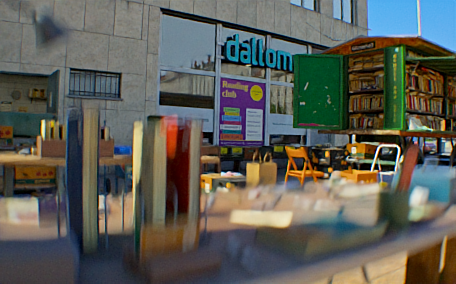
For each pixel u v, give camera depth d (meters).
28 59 7.360
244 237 0.660
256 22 10.753
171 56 9.623
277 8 11.211
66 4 7.760
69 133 0.580
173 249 0.481
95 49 8.169
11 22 7.131
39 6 7.438
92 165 0.520
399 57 5.467
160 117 6.276
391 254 0.608
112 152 2.390
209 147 6.215
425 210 0.868
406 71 5.591
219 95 10.310
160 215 0.579
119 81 8.625
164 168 0.582
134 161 0.659
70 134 0.573
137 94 8.768
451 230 0.749
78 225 0.522
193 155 0.608
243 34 10.918
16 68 7.229
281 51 11.340
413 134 5.578
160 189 0.579
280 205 0.987
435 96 6.438
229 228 0.724
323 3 12.400
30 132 5.010
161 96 13.276
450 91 6.517
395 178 1.076
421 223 0.766
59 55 7.723
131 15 8.627
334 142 12.793
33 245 0.342
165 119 9.462
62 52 7.757
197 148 0.611
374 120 5.982
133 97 8.713
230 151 9.107
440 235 0.718
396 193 0.706
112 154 2.390
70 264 0.355
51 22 0.689
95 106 8.207
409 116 5.415
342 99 6.357
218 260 0.469
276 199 1.039
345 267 0.536
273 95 13.154
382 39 5.745
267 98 11.283
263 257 0.547
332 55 6.371
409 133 5.505
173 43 9.646
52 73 7.153
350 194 1.199
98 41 8.201
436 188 0.977
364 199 1.097
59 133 2.329
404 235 0.667
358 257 0.553
